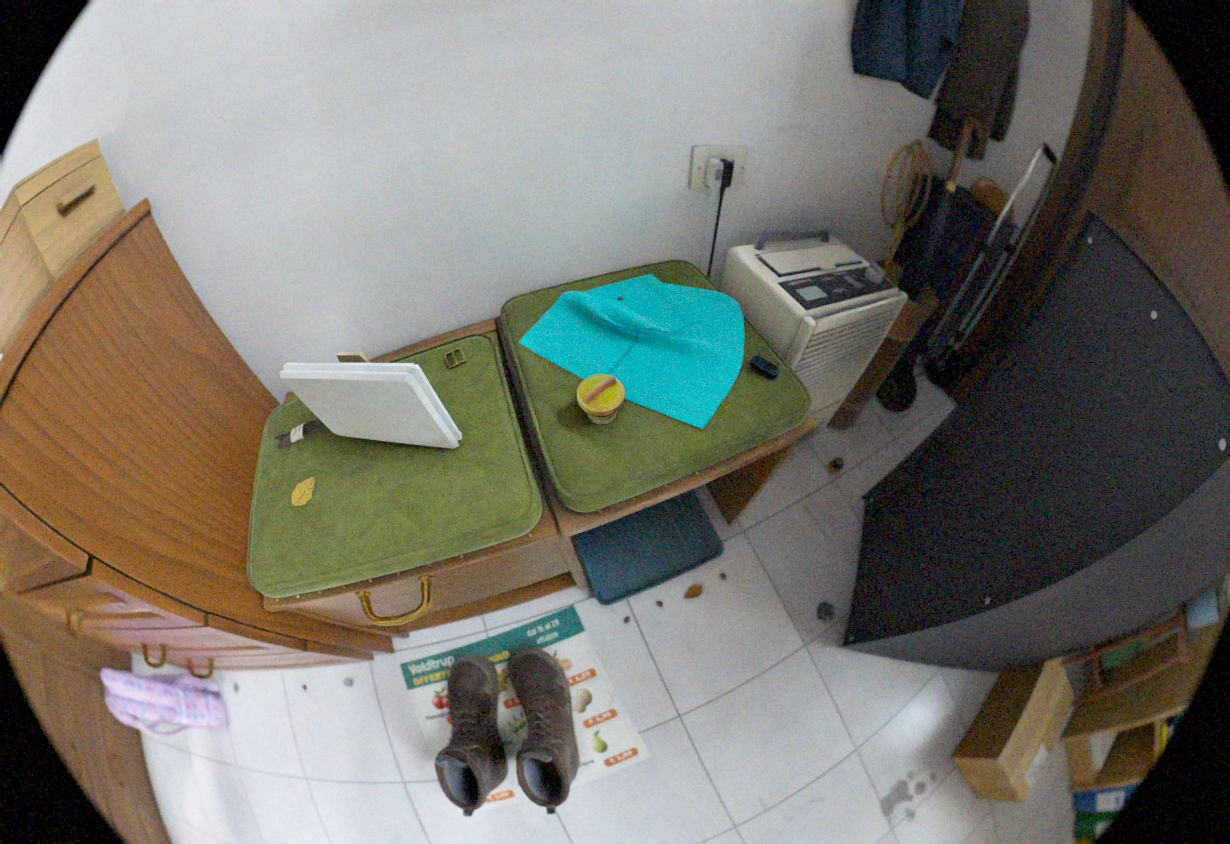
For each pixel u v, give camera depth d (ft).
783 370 1.537
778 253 1.875
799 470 2.878
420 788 1.369
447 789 1.106
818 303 1.630
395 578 1.137
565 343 1.639
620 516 1.352
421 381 1.044
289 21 0.512
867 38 1.149
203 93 0.484
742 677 1.936
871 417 3.187
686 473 1.350
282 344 1.523
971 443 1.406
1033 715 0.761
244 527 1.121
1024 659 1.041
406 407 1.097
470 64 1.018
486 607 2.135
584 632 2.173
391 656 1.968
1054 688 0.794
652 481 1.292
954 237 1.993
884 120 1.735
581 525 1.292
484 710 1.670
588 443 1.332
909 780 1.138
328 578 0.996
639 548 2.496
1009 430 1.102
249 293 1.233
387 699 1.761
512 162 1.429
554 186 1.596
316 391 1.064
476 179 1.424
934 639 1.231
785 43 1.237
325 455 1.304
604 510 1.326
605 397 1.293
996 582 0.877
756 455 1.455
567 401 1.448
